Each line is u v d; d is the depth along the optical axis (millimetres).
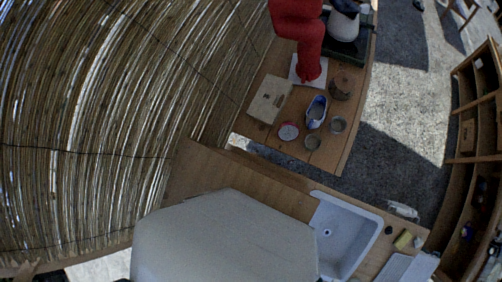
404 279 484
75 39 142
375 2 596
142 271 138
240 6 465
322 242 727
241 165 440
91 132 244
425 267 438
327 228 731
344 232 697
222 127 725
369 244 543
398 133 1105
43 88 124
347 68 653
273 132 741
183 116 487
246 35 582
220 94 612
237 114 793
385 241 521
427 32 933
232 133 1624
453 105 834
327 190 655
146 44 276
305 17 364
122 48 235
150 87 338
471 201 409
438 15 791
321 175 1329
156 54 312
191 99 486
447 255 432
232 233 216
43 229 146
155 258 139
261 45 719
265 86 704
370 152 1191
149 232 158
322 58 681
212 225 216
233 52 570
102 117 256
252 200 390
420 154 999
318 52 517
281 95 660
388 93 1159
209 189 464
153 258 138
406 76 1088
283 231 280
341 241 694
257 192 418
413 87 1061
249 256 176
